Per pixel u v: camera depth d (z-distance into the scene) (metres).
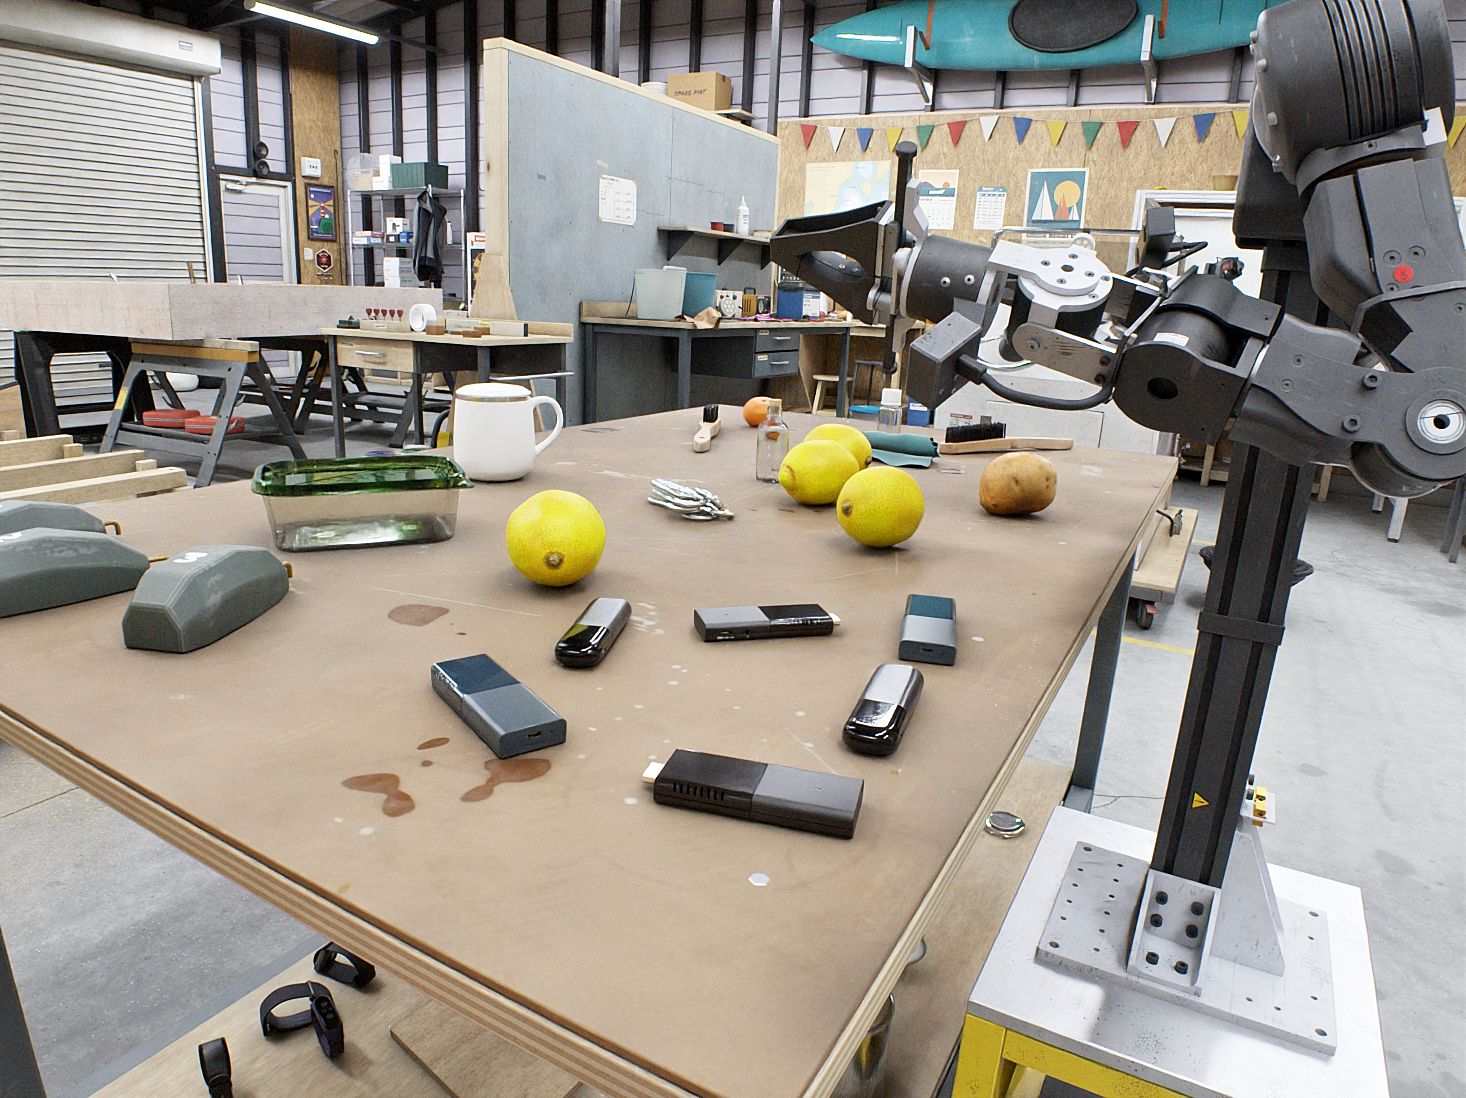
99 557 0.628
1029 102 6.347
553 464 1.194
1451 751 2.252
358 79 9.306
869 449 1.137
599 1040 0.281
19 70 6.896
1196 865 0.779
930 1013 1.073
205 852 0.382
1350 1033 0.710
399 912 0.330
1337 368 0.472
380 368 3.546
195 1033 0.979
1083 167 6.181
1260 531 0.701
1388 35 0.464
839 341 7.341
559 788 0.421
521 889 0.348
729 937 0.327
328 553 0.764
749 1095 0.260
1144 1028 0.716
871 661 0.588
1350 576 3.854
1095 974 0.773
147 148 7.894
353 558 0.753
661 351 4.920
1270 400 0.489
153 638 0.543
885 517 0.812
